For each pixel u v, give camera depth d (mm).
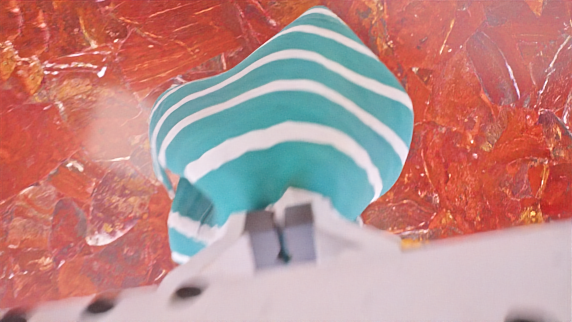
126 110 321
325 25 200
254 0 325
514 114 367
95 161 322
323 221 95
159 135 184
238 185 122
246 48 328
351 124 144
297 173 113
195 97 177
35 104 311
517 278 50
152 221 334
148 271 338
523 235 61
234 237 94
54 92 312
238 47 327
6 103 309
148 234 334
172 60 322
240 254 93
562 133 376
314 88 146
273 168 113
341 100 154
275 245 97
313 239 97
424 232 368
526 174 376
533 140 373
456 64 354
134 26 315
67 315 59
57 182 320
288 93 139
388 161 171
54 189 320
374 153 155
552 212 384
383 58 345
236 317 52
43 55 308
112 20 312
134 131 324
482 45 355
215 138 133
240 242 93
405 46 346
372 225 361
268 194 113
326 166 119
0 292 324
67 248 327
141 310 57
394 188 359
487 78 360
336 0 334
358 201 138
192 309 55
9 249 321
